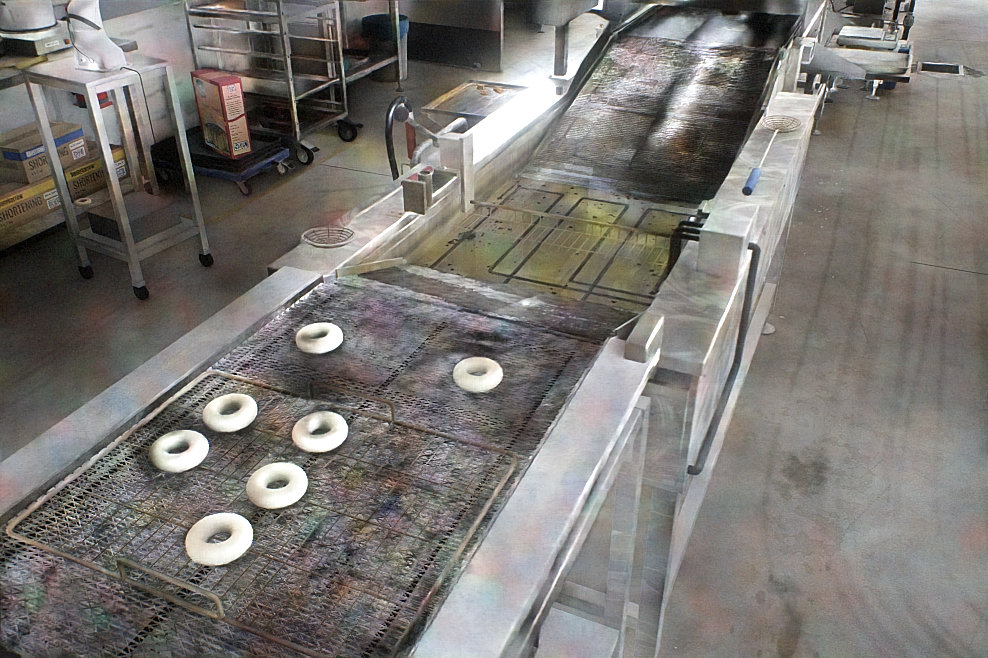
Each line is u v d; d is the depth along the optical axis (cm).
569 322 165.0
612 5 345.1
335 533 116.4
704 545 238.4
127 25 454.8
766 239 220.2
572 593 196.1
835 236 410.5
